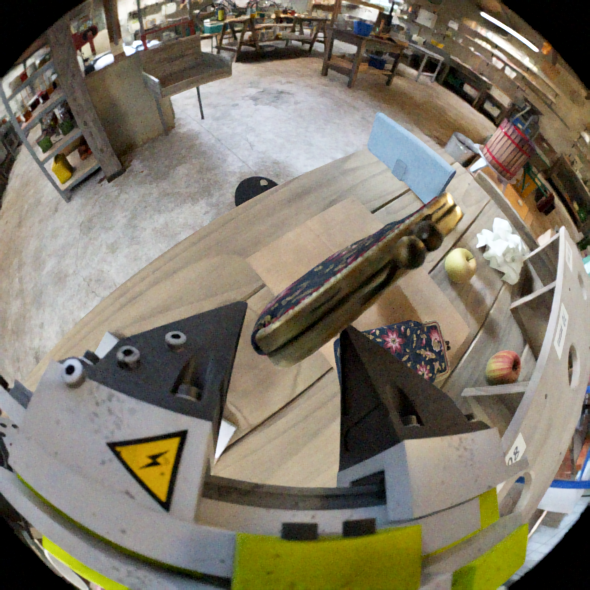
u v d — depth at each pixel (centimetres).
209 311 8.7
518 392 18.3
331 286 5.8
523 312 31.9
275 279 32.4
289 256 33.6
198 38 89.0
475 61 207.8
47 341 94.9
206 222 127.6
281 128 162.5
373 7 120.7
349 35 145.3
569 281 21.3
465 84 256.4
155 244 120.9
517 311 33.2
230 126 160.3
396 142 36.9
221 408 7.0
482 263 37.8
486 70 205.4
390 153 39.8
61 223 121.5
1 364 79.8
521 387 18.1
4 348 84.7
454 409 6.2
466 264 31.0
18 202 127.6
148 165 141.6
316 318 5.7
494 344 32.5
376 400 6.5
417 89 247.6
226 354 6.6
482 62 196.0
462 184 45.4
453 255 33.0
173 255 32.9
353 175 41.1
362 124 176.3
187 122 161.7
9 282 101.1
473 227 40.7
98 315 28.8
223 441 24.2
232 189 136.7
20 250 111.0
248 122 163.4
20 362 85.7
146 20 187.4
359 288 6.0
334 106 184.2
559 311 18.8
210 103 174.6
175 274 32.0
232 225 35.2
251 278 32.7
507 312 34.9
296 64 229.0
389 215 38.6
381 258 6.0
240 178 140.2
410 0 158.7
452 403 6.5
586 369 16.3
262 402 27.6
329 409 27.9
